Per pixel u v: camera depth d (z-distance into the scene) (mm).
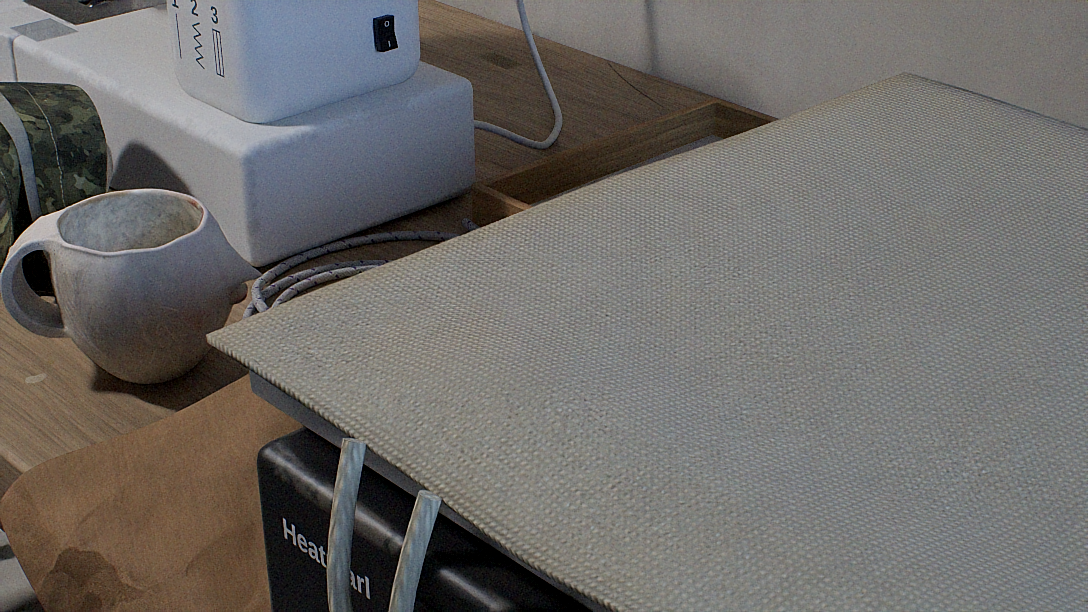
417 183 1154
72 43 1229
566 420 591
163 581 814
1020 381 631
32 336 1028
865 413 612
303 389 630
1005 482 572
